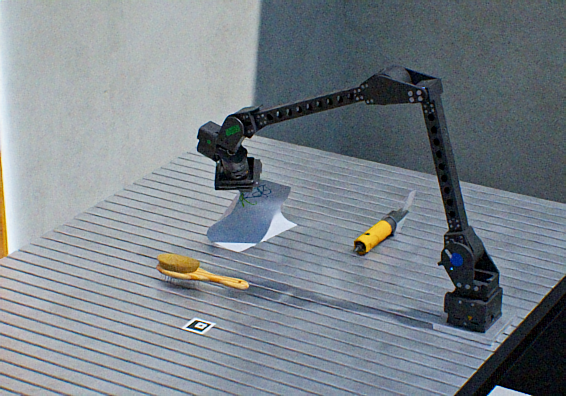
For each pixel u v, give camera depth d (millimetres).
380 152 5379
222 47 4544
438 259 3608
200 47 4429
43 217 3898
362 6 5210
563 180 5070
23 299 3401
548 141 5047
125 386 3065
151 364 3139
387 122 5323
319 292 3443
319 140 5273
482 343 3231
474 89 5113
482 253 3259
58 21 3789
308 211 3862
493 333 3238
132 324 3297
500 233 3746
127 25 4068
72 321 3308
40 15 3719
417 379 3091
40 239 3689
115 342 3223
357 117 5376
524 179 5139
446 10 5061
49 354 3175
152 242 3677
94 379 3083
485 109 5119
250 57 4710
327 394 3034
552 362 4825
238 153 3434
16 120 3716
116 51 4045
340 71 5315
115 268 3546
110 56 4025
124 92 4119
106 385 3061
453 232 3227
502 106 5085
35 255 3619
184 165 4129
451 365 3144
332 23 5183
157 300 3411
